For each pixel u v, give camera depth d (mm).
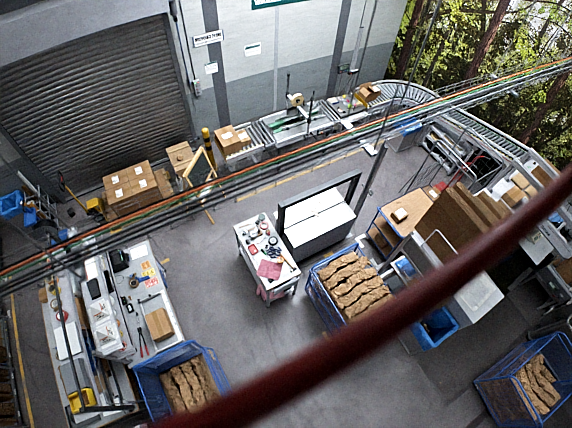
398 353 4162
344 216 4394
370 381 3954
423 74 6084
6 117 3517
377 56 6491
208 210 5269
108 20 3206
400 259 3857
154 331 3187
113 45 3659
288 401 264
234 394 265
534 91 4170
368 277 3553
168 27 3848
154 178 4875
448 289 324
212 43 4483
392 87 6018
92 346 2835
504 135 4907
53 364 3069
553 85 3851
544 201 395
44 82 3500
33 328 4008
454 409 3746
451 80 5537
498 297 3607
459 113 5616
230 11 4207
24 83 3352
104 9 3083
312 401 3800
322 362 278
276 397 262
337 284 3717
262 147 5052
